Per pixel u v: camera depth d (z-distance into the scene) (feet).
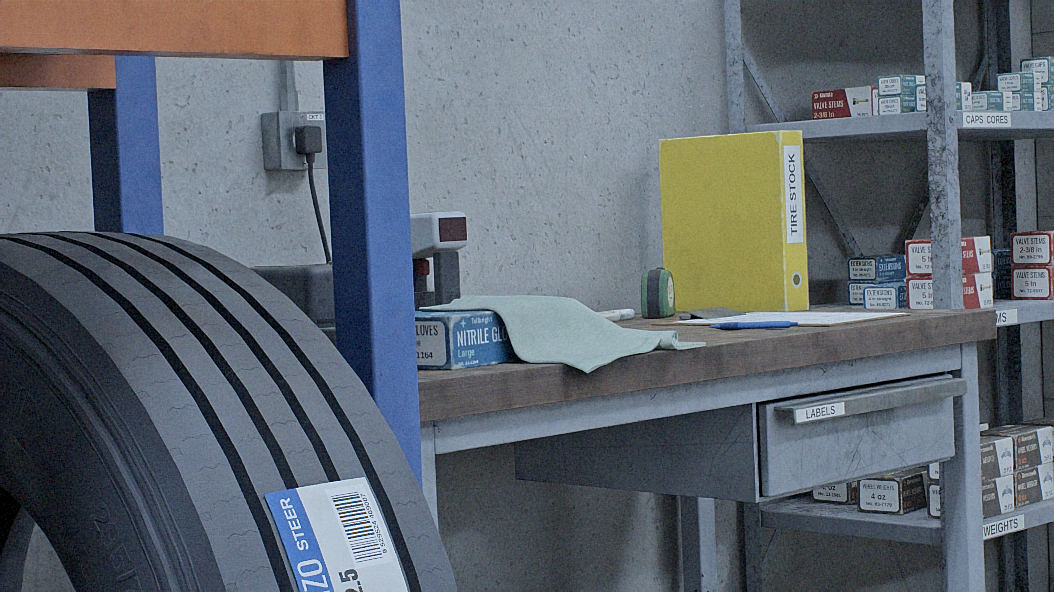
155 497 5.225
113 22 5.688
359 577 5.352
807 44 12.219
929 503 11.009
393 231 6.391
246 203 9.125
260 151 9.184
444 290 8.917
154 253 6.090
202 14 5.912
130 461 5.286
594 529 10.821
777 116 11.857
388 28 6.377
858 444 9.157
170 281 5.877
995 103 11.023
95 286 5.712
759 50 11.874
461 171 10.106
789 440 8.780
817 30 12.293
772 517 11.519
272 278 8.315
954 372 9.808
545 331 7.849
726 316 9.873
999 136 12.496
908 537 10.845
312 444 5.567
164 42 5.814
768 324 8.983
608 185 10.906
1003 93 11.087
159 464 5.245
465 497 10.123
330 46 6.266
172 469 5.223
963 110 10.665
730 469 8.786
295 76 9.333
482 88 10.214
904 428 9.427
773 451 8.697
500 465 10.304
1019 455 11.243
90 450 5.374
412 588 5.512
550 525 10.572
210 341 5.641
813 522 11.307
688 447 8.955
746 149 10.417
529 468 9.705
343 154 6.372
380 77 6.352
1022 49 14.042
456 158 10.081
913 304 10.899
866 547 12.663
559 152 10.626
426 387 7.066
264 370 5.637
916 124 10.644
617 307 10.958
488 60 10.245
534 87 10.489
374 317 6.332
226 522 5.188
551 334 7.865
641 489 9.178
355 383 5.822
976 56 13.607
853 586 12.560
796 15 12.139
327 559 5.308
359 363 6.380
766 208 10.346
